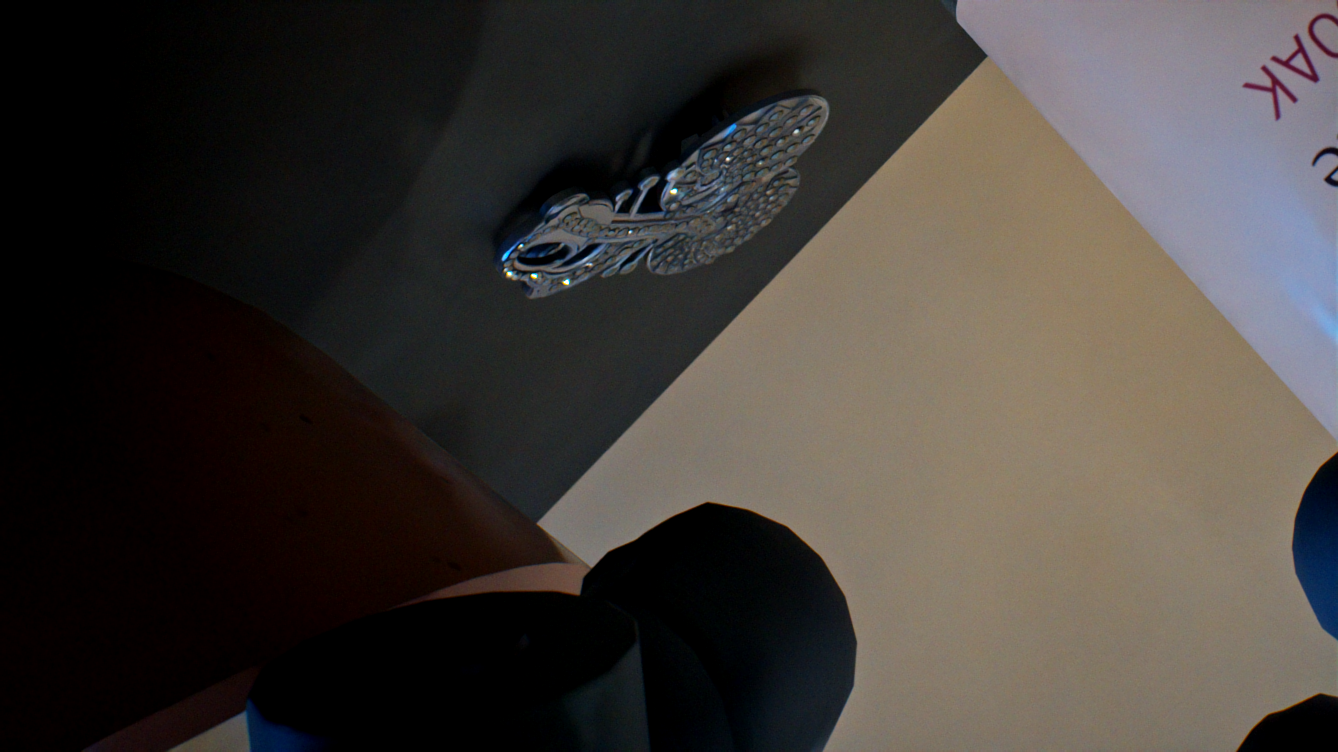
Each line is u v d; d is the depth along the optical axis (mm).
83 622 84
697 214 244
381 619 86
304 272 191
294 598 92
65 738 78
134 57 139
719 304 320
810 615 97
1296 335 189
